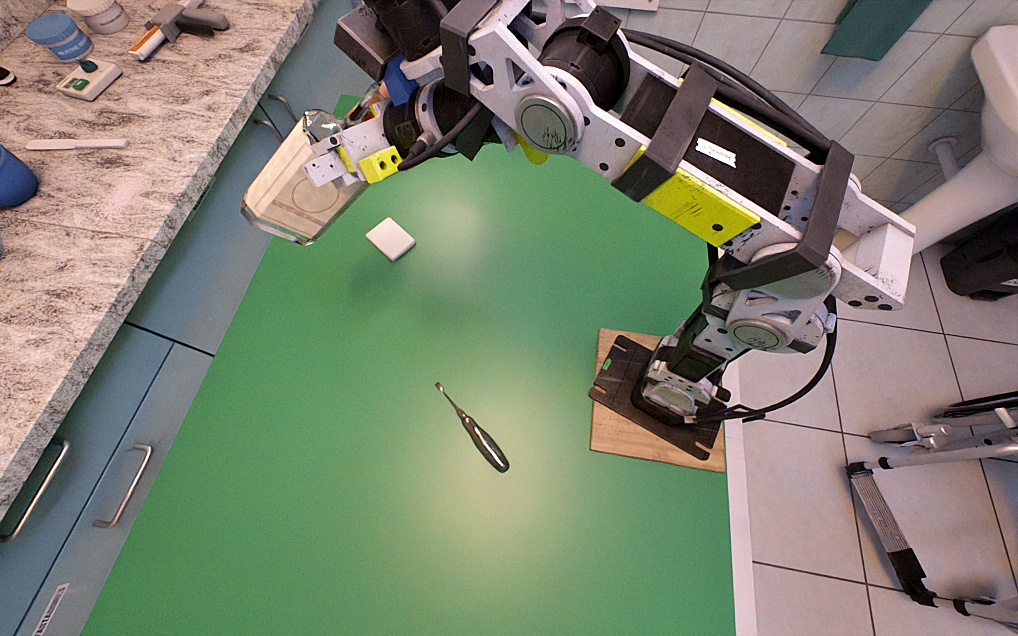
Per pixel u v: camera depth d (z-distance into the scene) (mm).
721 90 252
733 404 677
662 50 310
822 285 237
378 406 678
